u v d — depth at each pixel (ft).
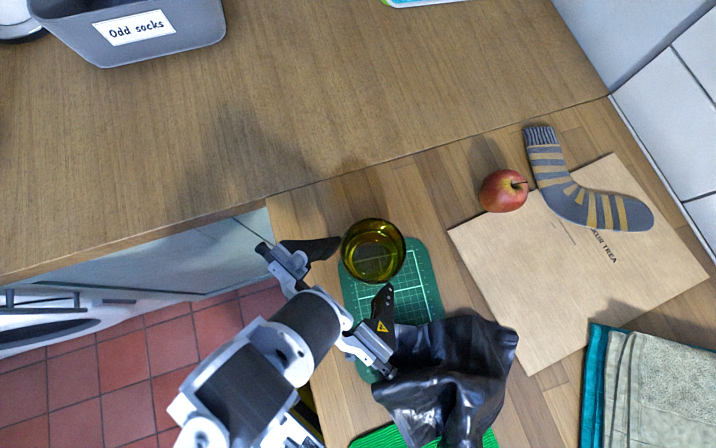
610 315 1.321
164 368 3.997
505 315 1.324
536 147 1.512
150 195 1.504
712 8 1.164
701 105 1.280
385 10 1.818
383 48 1.741
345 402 1.250
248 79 1.689
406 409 1.211
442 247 1.423
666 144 1.448
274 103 1.645
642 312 1.324
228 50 1.744
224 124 1.611
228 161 1.552
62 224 1.466
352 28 1.782
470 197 1.490
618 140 1.570
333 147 1.570
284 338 0.735
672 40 1.333
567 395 1.251
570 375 1.272
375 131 1.594
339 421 1.231
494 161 1.542
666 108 1.405
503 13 1.805
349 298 1.355
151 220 1.469
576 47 1.734
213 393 0.576
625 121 1.590
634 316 1.319
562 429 1.218
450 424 1.075
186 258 2.261
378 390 1.121
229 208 1.492
